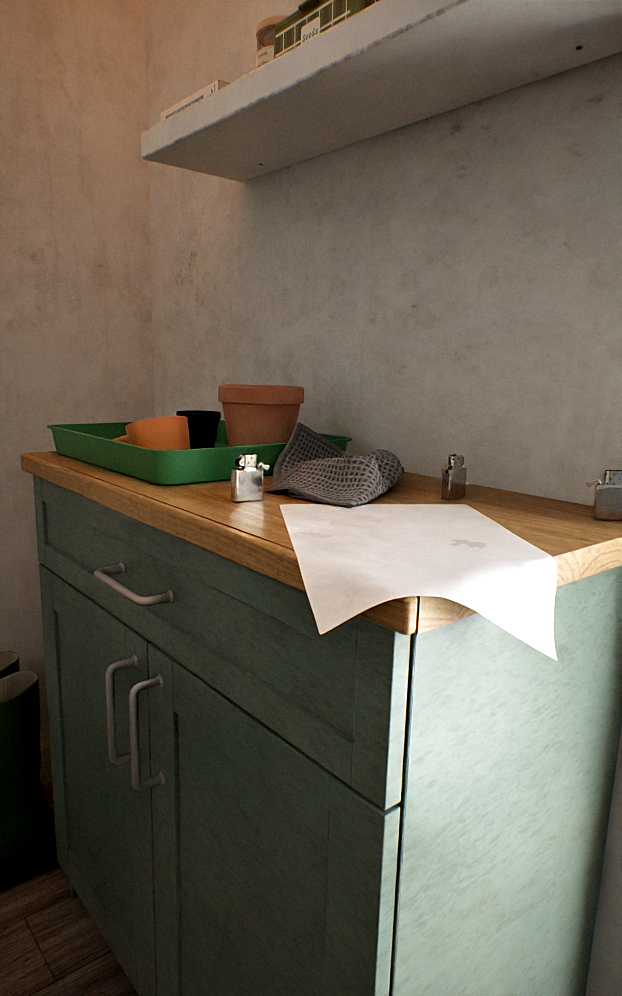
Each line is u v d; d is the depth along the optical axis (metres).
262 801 0.647
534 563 0.530
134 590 0.826
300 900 0.615
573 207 0.746
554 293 0.775
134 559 0.815
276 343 1.193
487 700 0.562
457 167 0.858
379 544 0.571
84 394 1.479
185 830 0.790
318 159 1.056
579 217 0.742
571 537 0.616
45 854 1.341
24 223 1.342
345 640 0.514
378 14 0.674
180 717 0.766
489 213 0.829
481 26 0.641
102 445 0.918
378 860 0.512
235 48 1.189
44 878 1.282
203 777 0.738
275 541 0.574
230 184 1.247
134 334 1.528
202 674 0.700
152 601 0.717
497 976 0.665
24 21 1.280
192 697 0.724
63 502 0.972
